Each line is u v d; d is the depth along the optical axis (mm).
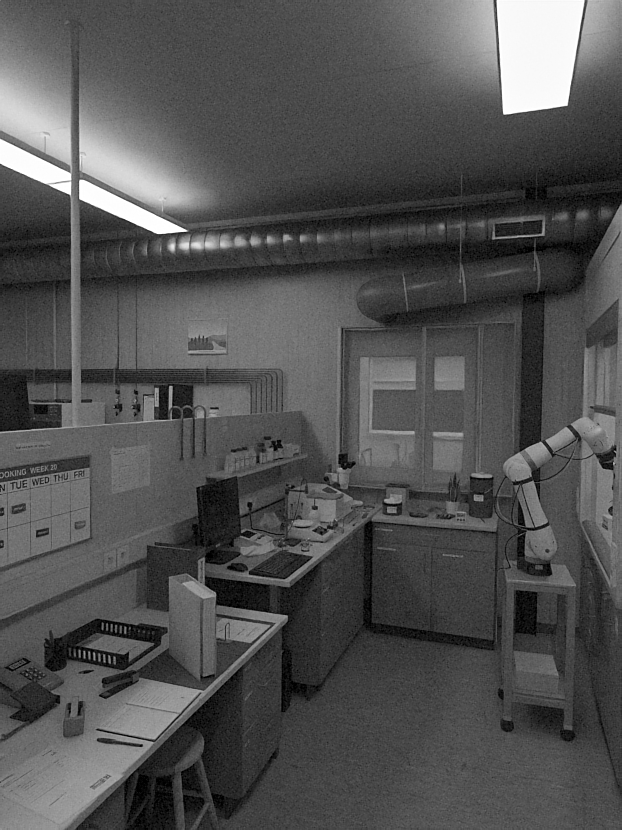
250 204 4714
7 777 1599
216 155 3742
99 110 3155
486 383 4388
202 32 2460
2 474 2102
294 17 2356
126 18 2373
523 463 3056
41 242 5838
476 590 4048
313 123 3283
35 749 1728
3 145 3074
